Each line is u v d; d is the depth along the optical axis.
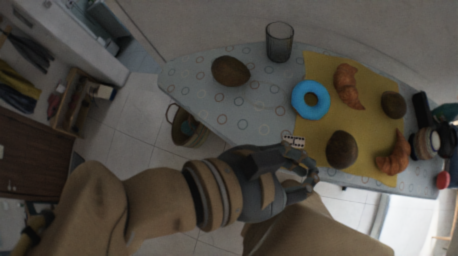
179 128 1.175
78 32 0.796
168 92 0.452
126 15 0.474
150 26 0.560
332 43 0.429
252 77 0.425
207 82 0.440
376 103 0.361
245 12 0.427
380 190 0.309
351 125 0.360
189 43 0.653
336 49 0.445
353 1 0.254
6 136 0.454
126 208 0.079
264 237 0.293
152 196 0.092
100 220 0.056
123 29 1.564
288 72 0.416
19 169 0.637
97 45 1.071
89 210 0.053
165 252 1.120
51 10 0.414
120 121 1.496
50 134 1.152
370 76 0.381
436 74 0.252
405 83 0.360
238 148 0.165
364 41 0.355
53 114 1.074
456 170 0.198
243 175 0.130
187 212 0.098
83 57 0.968
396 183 0.299
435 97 0.330
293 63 0.421
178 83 0.454
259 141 0.384
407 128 0.327
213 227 0.108
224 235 1.114
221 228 1.131
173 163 1.303
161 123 1.406
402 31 0.237
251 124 0.396
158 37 0.637
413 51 0.262
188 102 0.433
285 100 0.399
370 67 0.388
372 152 0.335
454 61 0.154
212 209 0.103
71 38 0.752
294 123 0.383
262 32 0.497
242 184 0.125
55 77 1.069
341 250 0.189
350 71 0.347
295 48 0.432
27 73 0.633
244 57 0.445
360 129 0.353
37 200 0.860
